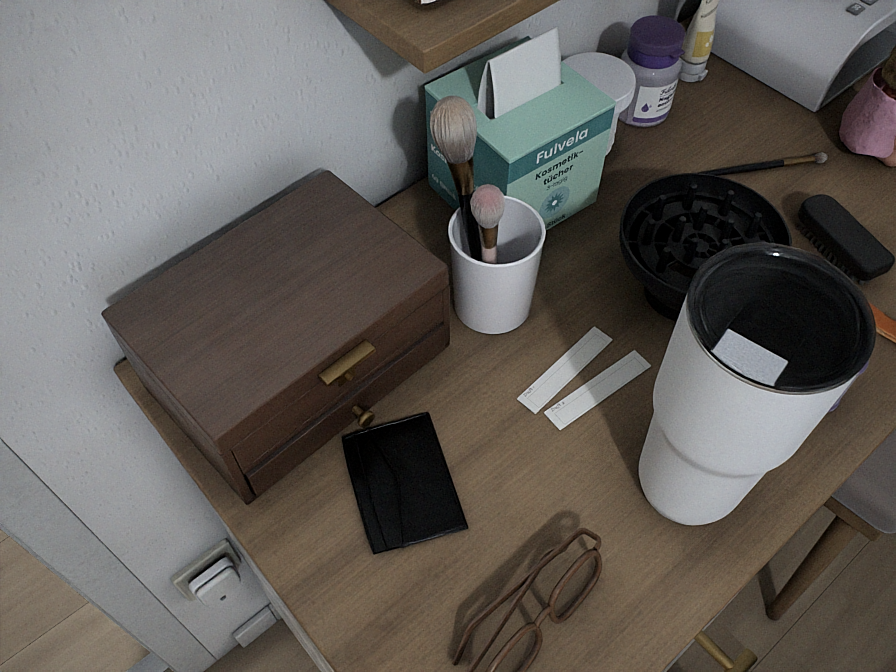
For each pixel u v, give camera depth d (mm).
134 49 525
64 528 796
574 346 683
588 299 713
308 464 625
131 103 548
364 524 592
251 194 677
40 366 643
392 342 610
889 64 735
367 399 632
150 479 841
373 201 793
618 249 745
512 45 729
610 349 682
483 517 599
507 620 532
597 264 735
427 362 675
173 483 874
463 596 566
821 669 1253
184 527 947
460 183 612
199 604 1103
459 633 551
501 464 623
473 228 646
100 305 644
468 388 662
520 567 577
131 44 521
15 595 1333
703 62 864
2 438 665
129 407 746
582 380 665
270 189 688
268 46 593
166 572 986
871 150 776
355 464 620
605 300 712
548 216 743
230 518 601
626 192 787
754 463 477
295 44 608
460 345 687
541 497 607
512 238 685
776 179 794
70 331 640
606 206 776
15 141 511
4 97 488
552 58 675
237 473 566
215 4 543
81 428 721
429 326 638
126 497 833
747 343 422
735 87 874
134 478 821
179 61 552
